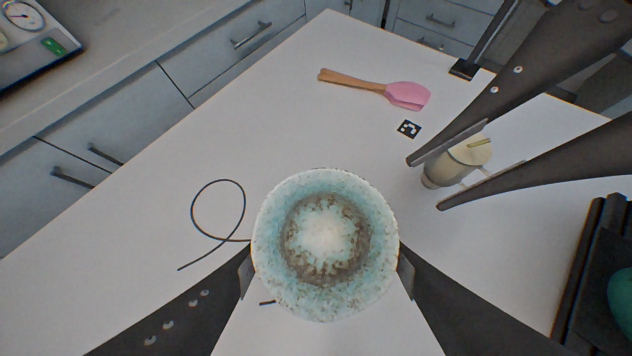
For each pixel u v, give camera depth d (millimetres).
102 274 398
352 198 121
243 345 339
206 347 66
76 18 602
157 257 406
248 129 528
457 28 1190
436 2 1169
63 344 353
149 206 453
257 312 358
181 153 508
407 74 581
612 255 325
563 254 370
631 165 69
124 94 570
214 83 752
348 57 624
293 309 98
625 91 986
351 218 147
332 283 115
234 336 345
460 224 402
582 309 298
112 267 402
